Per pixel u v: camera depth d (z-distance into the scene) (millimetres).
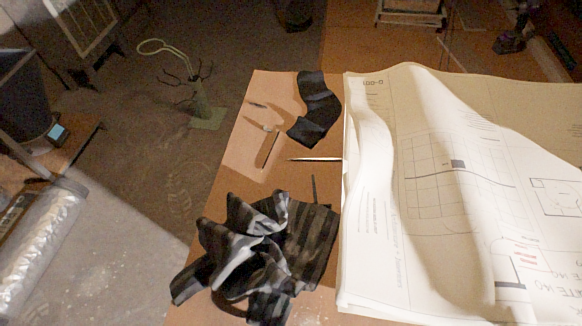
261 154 690
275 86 836
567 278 491
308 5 2316
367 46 1827
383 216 559
